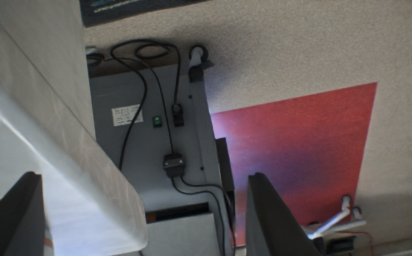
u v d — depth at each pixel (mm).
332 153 3142
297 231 118
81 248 508
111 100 2049
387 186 3741
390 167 3454
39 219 135
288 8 1995
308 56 2275
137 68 2172
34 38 430
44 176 371
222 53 2170
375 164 3376
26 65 329
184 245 1984
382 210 4174
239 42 2125
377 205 4055
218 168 1977
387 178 3611
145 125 2022
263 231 119
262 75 2346
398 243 4995
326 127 2852
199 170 1977
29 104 322
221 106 2516
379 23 2153
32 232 129
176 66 2073
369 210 4128
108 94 2054
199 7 1921
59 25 493
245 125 2705
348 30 2162
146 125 2022
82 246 503
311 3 1990
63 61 485
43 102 344
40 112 336
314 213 4000
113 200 449
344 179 3514
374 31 2193
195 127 2014
